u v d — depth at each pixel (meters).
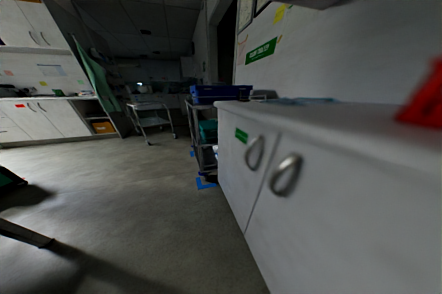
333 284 0.184
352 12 0.395
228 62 2.216
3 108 1.508
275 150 0.252
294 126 0.177
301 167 0.200
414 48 0.306
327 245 0.182
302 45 0.560
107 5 1.789
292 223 0.244
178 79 5.008
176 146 1.763
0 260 0.574
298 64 0.594
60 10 1.320
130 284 0.497
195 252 0.593
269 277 0.388
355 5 0.386
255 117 0.264
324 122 0.158
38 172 1.216
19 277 0.520
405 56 0.320
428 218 0.097
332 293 0.189
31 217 0.772
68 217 0.769
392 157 0.096
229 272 0.526
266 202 0.322
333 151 0.152
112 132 2.054
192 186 1.010
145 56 4.237
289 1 0.415
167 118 3.688
